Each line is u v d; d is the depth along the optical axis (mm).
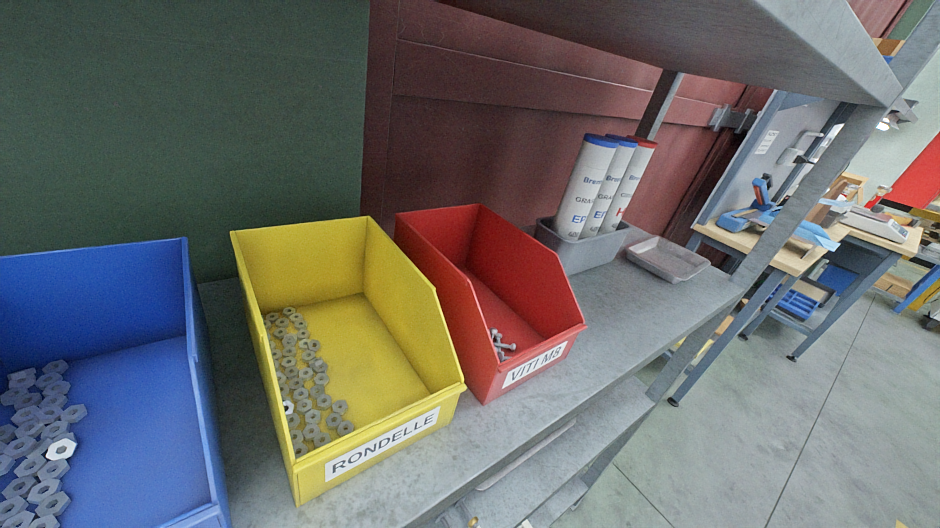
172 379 335
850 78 331
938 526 1466
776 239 689
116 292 322
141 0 310
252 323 324
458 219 533
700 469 1486
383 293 435
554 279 452
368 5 412
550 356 420
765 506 1400
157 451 281
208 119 382
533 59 711
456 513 636
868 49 312
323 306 457
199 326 302
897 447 1801
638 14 243
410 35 558
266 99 403
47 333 309
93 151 344
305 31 390
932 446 1854
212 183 416
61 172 338
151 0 314
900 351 2633
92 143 340
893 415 2005
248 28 361
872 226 1923
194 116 374
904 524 1445
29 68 295
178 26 332
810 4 196
